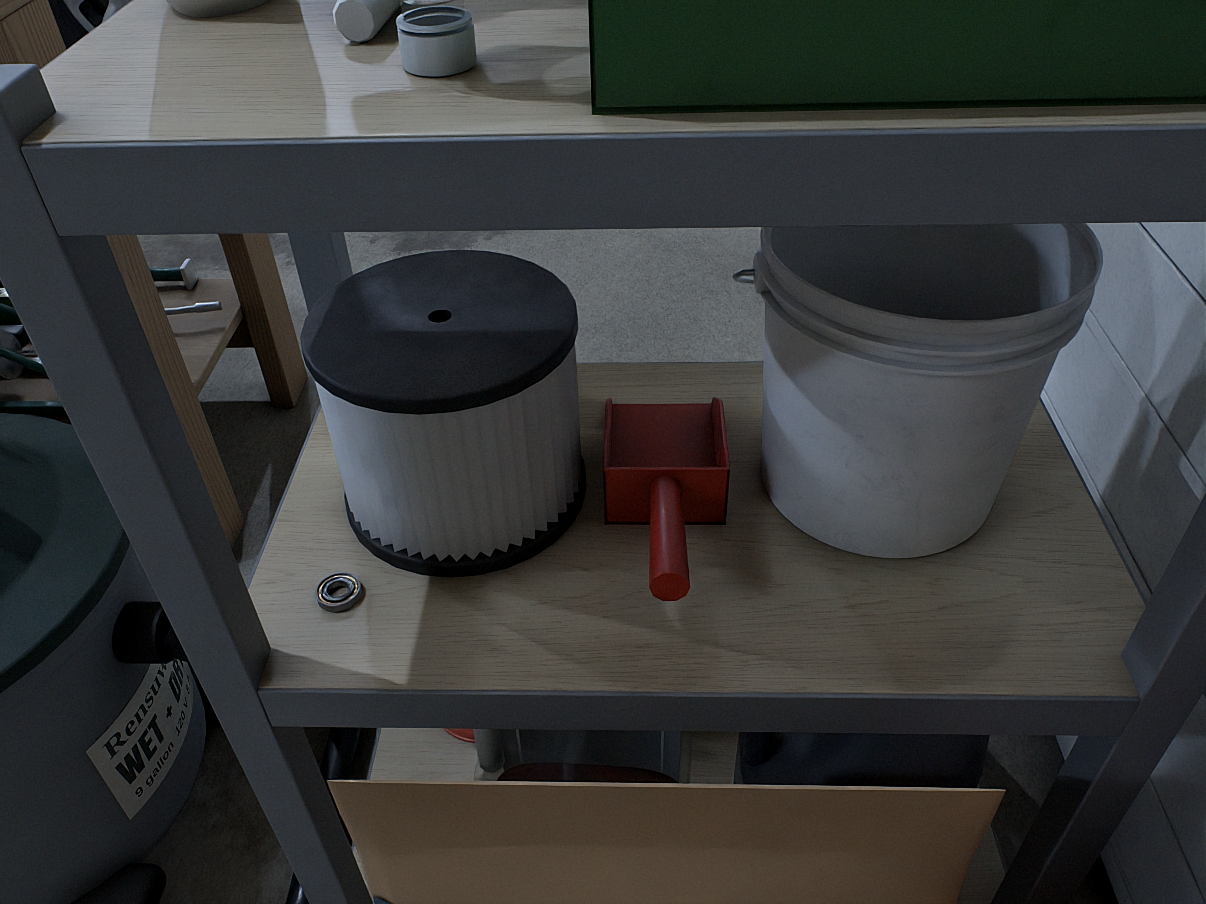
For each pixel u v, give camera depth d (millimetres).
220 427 1594
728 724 621
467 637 641
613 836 537
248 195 390
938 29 358
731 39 363
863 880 539
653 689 605
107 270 443
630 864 541
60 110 405
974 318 717
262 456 1535
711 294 1860
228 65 441
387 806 534
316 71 432
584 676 615
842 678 607
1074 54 362
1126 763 634
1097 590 655
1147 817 891
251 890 1004
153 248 2071
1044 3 351
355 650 636
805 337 586
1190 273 826
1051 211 383
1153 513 883
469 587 675
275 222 397
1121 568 669
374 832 547
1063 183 375
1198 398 814
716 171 376
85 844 873
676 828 534
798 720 615
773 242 650
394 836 546
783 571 677
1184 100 372
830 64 368
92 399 462
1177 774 842
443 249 2028
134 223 400
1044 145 365
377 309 658
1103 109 372
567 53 439
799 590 663
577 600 663
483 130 375
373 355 616
